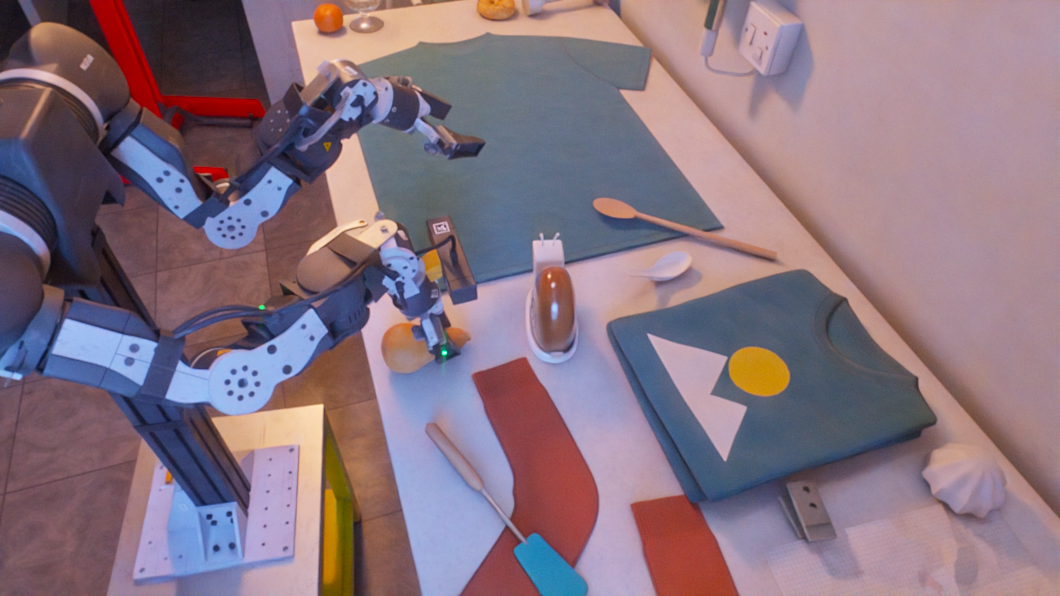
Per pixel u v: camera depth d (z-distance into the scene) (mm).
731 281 1040
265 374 637
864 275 1048
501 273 1029
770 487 815
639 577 740
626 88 1387
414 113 877
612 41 1521
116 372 566
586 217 1120
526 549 746
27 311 516
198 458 970
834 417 840
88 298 711
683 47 1397
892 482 824
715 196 1173
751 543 769
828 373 883
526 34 1530
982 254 844
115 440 1730
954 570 755
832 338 934
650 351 894
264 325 661
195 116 2575
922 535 781
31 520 1586
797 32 1061
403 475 812
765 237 1108
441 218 837
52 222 587
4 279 513
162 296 2053
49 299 538
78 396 1812
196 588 1048
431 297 815
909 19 869
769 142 1198
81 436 1734
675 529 773
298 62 2591
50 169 581
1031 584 747
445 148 862
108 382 562
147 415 862
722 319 938
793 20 1054
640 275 982
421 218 1107
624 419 872
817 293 983
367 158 1209
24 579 1497
